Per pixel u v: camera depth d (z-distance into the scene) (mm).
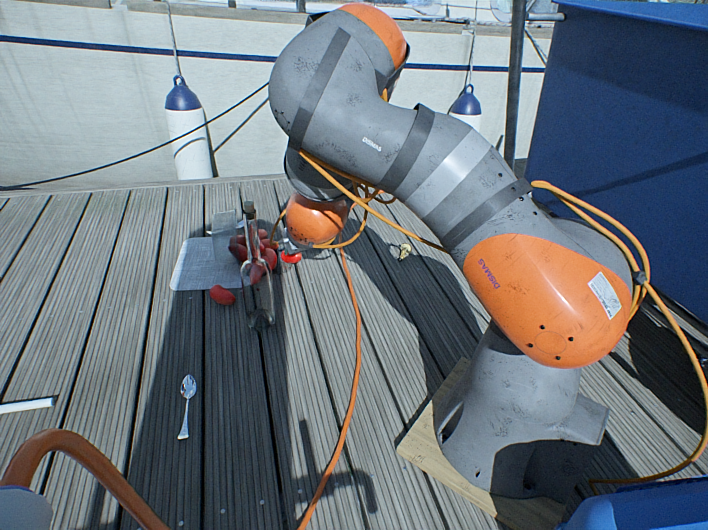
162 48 1727
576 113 816
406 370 967
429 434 821
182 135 1730
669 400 938
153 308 1084
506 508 718
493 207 532
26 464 173
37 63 1735
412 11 2115
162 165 2126
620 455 836
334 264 1274
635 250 752
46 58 1723
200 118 1821
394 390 921
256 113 1941
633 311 597
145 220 1414
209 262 1245
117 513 700
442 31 1869
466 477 750
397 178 560
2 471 742
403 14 2105
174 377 918
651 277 732
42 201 1477
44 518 159
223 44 1744
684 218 660
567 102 831
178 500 719
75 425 818
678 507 499
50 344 974
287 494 736
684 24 594
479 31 1906
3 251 1240
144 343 1002
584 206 556
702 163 620
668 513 493
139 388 915
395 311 1122
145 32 1688
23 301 1080
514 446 695
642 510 494
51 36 1673
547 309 507
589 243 542
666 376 993
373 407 885
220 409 862
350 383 930
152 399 872
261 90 1877
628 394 957
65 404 855
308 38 531
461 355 1013
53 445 194
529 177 975
